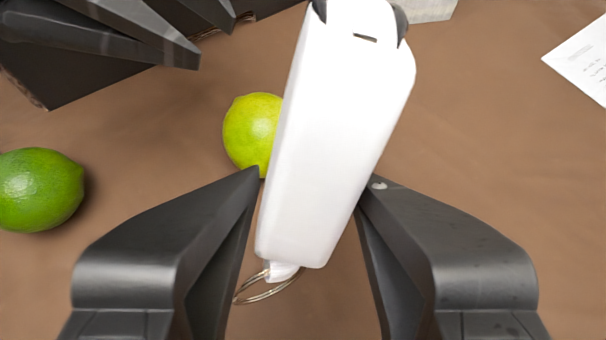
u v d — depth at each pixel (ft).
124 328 0.228
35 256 0.815
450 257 0.240
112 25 0.389
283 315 0.763
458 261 0.238
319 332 0.749
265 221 0.390
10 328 0.753
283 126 0.326
